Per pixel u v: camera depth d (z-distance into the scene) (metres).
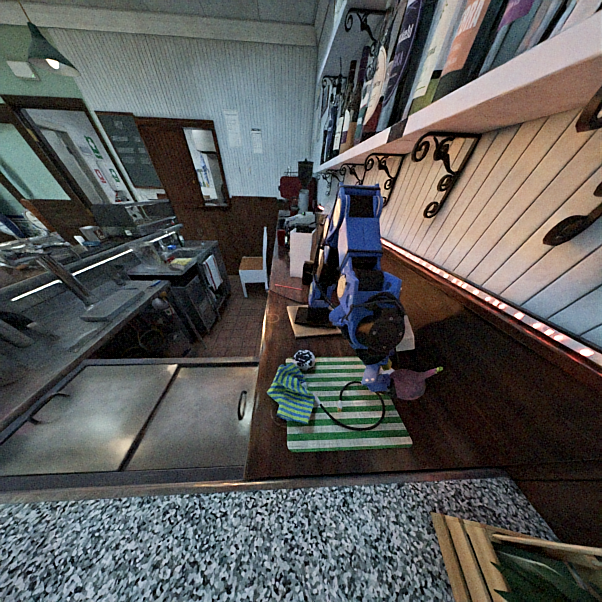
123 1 1.491
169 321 1.710
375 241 0.263
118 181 3.810
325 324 0.606
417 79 0.496
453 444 0.345
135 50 1.736
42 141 2.183
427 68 0.370
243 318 2.465
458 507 0.273
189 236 3.053
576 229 0.224
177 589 0.212
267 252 3.320
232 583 0.216
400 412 0.392
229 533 0.247
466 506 0.274
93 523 0.251
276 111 2.056
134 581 0.215
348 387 0.436
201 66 1.816
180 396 0.660
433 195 0.450
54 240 0.837
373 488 0.287
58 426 0.553
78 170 3.325
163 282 1.312
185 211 2.772
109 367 0.733
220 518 0.257
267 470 0.306
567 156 0.238
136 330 1.555
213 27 1.649
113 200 3.808
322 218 1.035
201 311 1.921
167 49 1.738
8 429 0.538
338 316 0.308
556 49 0.163
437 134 0.334
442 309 0.412
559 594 0.128
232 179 2.502
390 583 0.218
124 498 0.271
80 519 0.253
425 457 0.327
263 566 0.226
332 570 0.225
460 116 0.264
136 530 0.247
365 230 0.263
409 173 0.534
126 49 1.730
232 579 0.218
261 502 0.272
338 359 0.506
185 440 0.547
